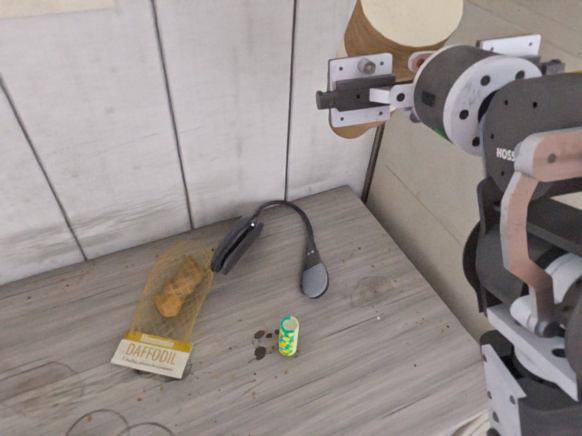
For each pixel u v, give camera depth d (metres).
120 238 0.717
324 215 0.803
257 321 0.645
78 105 0.537
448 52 0.263
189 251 0.734
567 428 0.217
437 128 0.263
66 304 0.656
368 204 0.893
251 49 0.582
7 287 0.675
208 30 0.540
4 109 0.505
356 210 0.814
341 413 0.555
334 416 0.552
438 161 0.654
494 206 0.249
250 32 0.565
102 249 0.717
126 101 0.560
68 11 0.462
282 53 0.605
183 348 0.598
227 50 0.569
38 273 0.695
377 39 0.333
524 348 0.239
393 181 0.781
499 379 0.248
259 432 0.536
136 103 0.567
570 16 0.420
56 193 0.612
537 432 0.222
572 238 0.199
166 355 0.590
